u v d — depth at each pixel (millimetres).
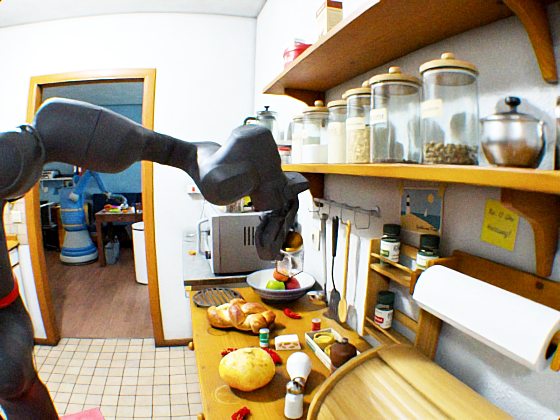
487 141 339
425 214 671
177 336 2301
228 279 1319
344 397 484
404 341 704
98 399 1531
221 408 594
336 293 978
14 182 352
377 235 856
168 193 2169
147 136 577
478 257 517
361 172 541
